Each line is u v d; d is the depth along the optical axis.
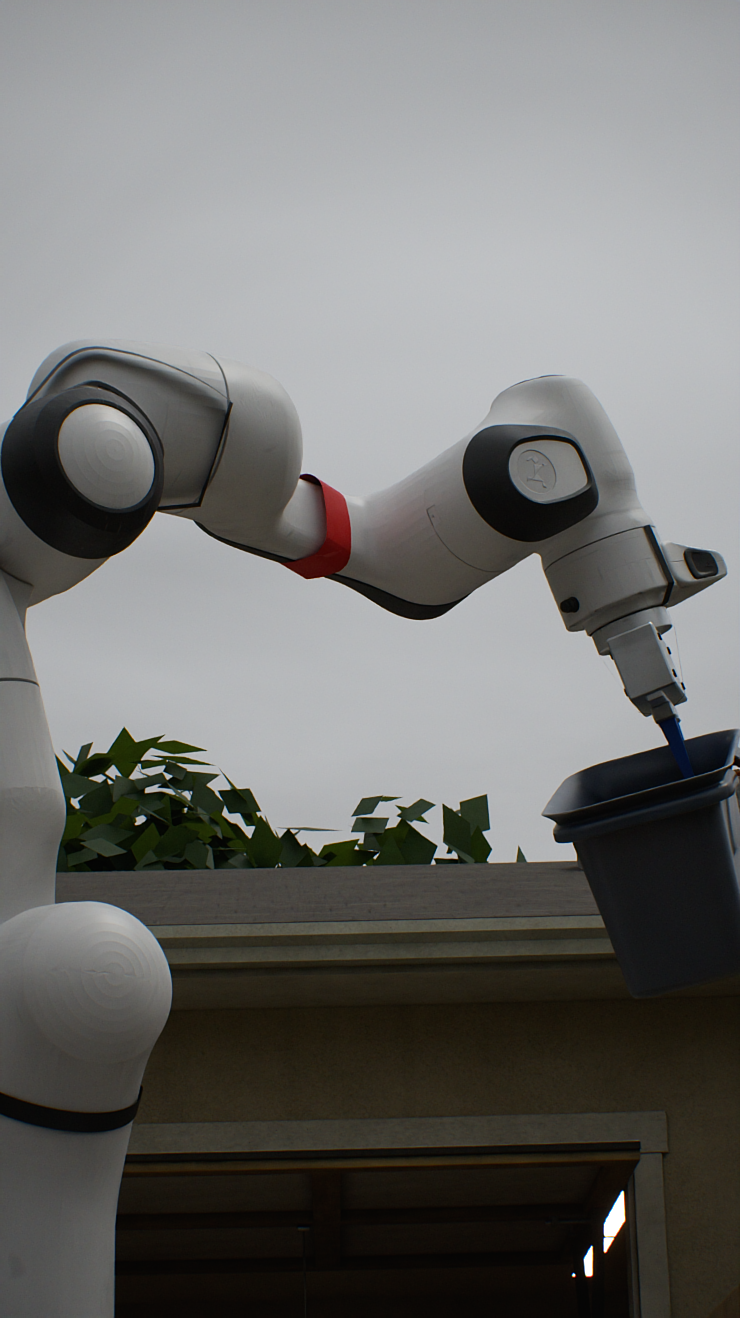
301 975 8.694
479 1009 9.120
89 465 1.742
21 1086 1.619
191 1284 14.050
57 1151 1.627
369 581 2.112
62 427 1.747
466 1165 8.493
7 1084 1.621
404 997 9.017
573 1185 9.101
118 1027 1.611
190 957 8.624
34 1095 1.618
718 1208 8.912
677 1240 8.877
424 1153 8.479
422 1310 14.654
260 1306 14.653
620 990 9.012
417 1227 9.804
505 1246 10.269
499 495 2.028
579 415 2.112
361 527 2.106
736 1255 8.863
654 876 1.931
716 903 1.928
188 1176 8.763
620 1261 13.713
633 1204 8.916
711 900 1.928
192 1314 14.636
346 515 2.096
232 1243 10.034
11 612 1.753
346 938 8.623
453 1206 9.413
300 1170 8.497
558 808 1.986
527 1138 8.955
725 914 1.928
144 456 1.771
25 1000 1.604
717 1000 9.136
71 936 1.615
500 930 8.622
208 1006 9.063
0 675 1.720
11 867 1.729
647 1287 8.806
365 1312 14.648
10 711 1.716
